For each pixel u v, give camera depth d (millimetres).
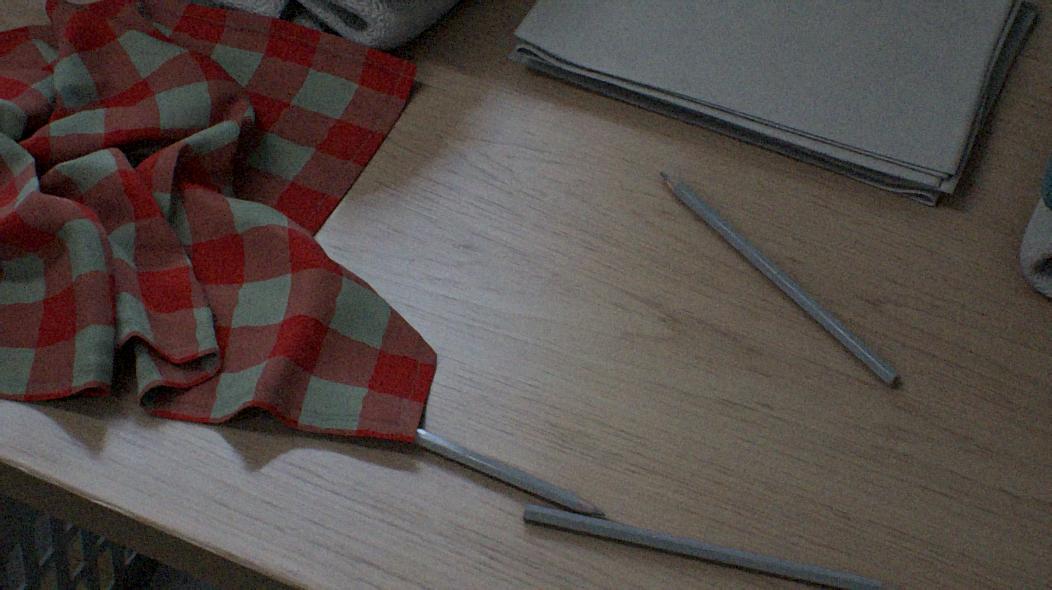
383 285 1251
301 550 1131
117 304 1195
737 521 1164
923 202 1325
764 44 1383
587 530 1147
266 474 1160
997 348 1257
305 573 1122
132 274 1219
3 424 1167
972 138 1346
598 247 1283
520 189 1308
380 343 1215
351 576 1123
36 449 1159
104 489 1146
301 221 1276
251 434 1176
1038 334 1266
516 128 1341
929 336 1259
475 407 1200
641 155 1335
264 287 1226
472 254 1272
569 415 1201
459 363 1219
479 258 1270
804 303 1260
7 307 1216
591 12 1389
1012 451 1209
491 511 1156
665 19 1391
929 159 1326
